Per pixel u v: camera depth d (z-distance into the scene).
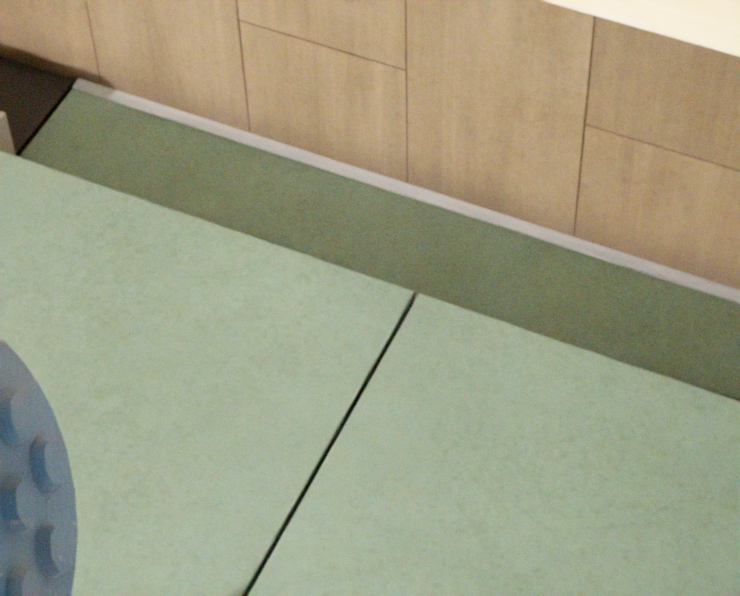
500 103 1.437
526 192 1.500
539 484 1.286
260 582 1.244
